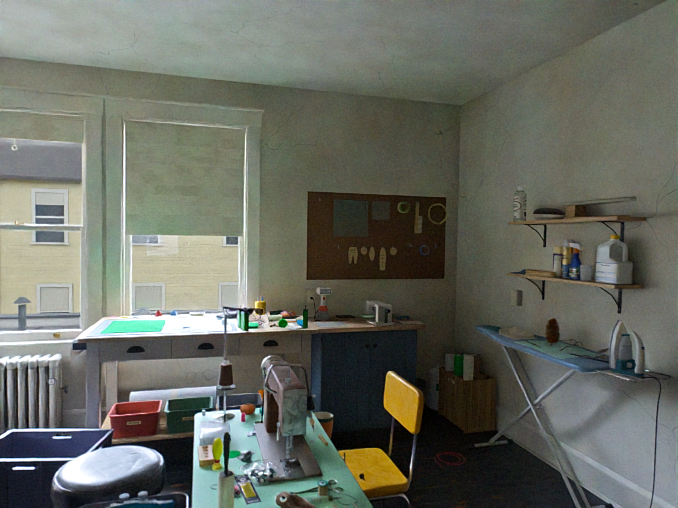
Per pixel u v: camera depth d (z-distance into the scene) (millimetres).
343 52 3246
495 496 2842
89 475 1531
